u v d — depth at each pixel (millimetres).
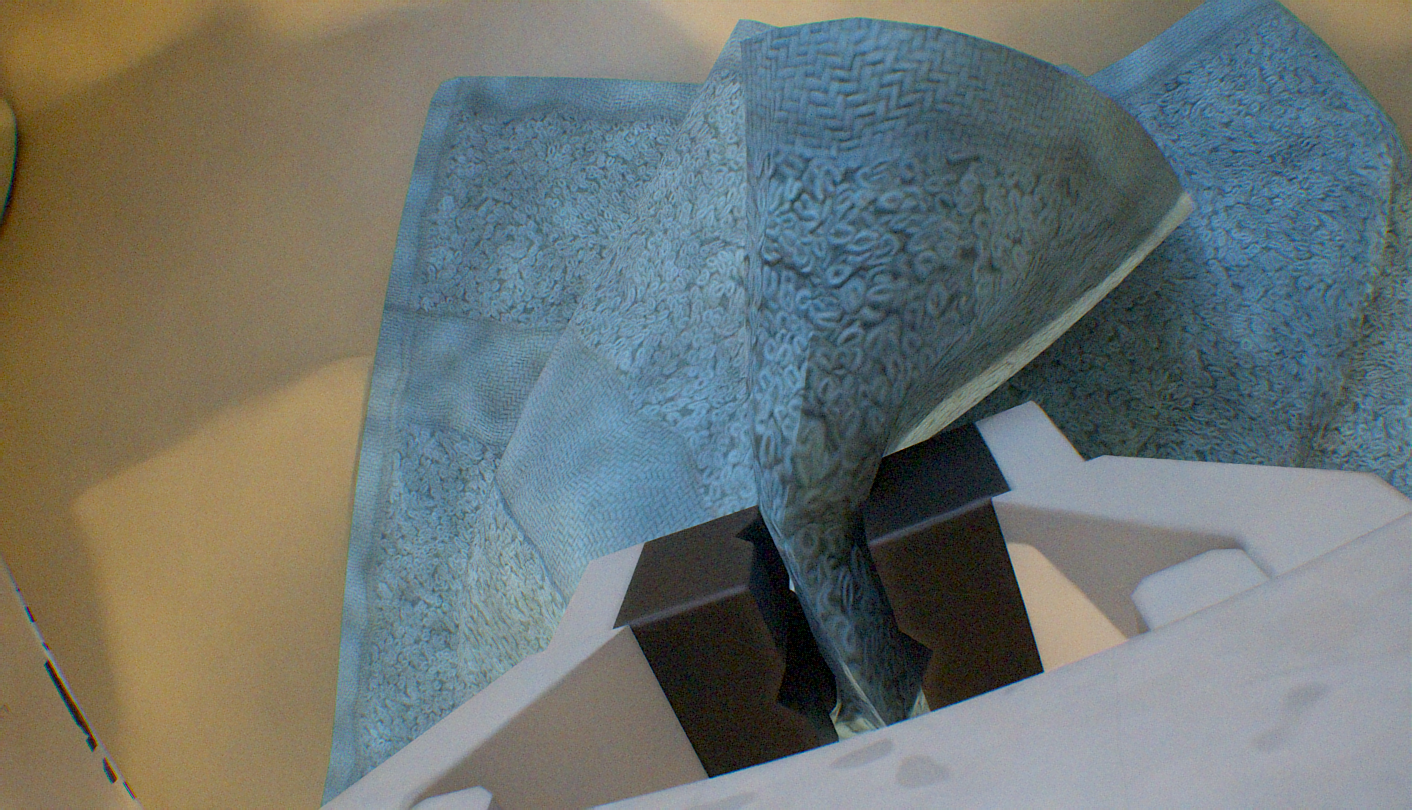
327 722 206
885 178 59
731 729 63
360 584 200
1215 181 144
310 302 211
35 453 244
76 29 252
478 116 196
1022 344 99
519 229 191
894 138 59
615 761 58
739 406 109
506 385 191
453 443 194
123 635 229
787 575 73
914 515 58
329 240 210
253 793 213
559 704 55
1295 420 131
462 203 196
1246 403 131
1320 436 133
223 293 220
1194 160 147
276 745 211
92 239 239
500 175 193
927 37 58
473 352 193
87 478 235
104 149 241
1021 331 92
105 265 237
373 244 207
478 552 144
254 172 219
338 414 207
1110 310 145
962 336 67
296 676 209
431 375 196
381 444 199
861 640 63
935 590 58
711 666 61
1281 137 136
